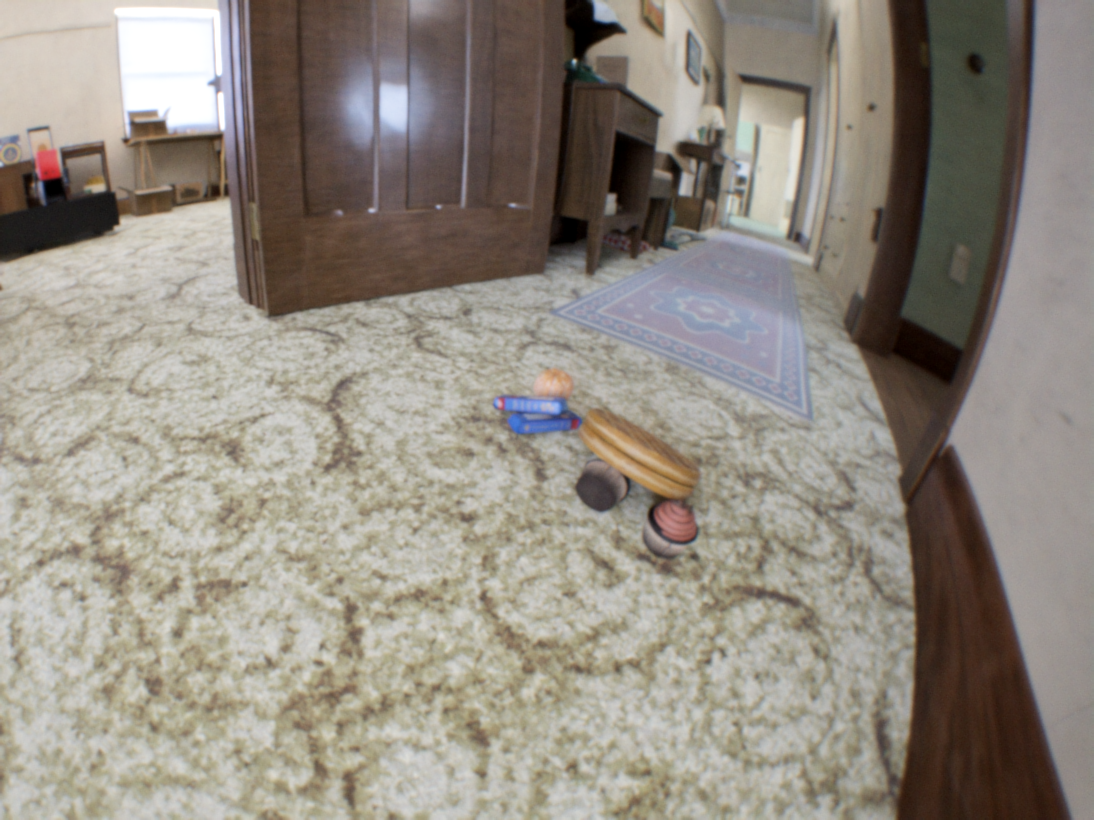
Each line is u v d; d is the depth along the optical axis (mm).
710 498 437
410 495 497
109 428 620
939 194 470
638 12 1782
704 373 734
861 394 601
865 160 957
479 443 583
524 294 1187
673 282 1362
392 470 539
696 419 597
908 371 671
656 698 241
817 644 215
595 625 319
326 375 770
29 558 383
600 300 1144
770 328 963
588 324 976
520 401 606
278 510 478
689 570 350
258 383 748
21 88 2992
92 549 408
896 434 447
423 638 330
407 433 610
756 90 5312
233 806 198
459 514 465
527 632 325
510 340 896
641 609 324
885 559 248
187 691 280
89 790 186
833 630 217
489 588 373
